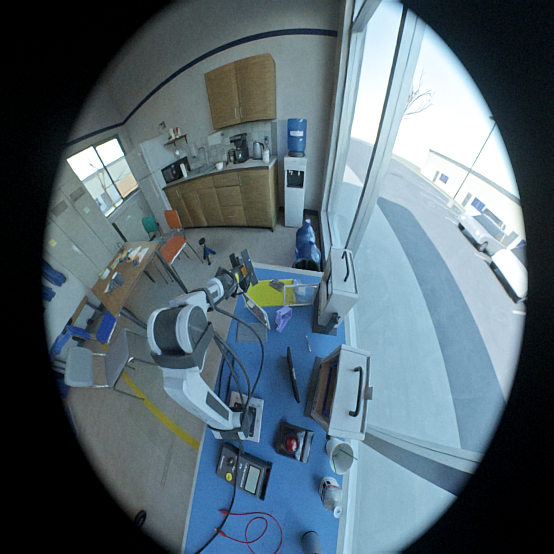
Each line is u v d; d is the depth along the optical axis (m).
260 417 0.353
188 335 0.135
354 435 0.170
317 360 0.469
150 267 1.797
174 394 0.121
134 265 0.791
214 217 2.009
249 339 0.518
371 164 0.545
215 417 0.172
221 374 0.434
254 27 0.578
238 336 0.522
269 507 0.196
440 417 0.596
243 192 1.667
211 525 0.139
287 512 0.188
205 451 0.275
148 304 1.386
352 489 0.387
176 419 0.752
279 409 0.381
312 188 2.049
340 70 0.679
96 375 0.673
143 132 1.250
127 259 0.831
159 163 1.423
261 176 1.488
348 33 0.430
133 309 1.315
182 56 0.662
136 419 0.628
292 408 0.383
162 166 1.502
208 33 0.552
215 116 1.142
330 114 1.190
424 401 0.740
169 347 0.134
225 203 1.811
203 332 0.172
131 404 0.685
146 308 1.348
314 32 0.587
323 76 0.913
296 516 0.180
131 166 1.172
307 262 1.232
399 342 1.134
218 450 0.286
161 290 1.527
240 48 0.735
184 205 1.860
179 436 0.678
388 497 0.394
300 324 0.554
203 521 0.140
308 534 0.141
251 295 0.626
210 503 0.180
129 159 1.082
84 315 0.868
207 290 0.243
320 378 0.368
